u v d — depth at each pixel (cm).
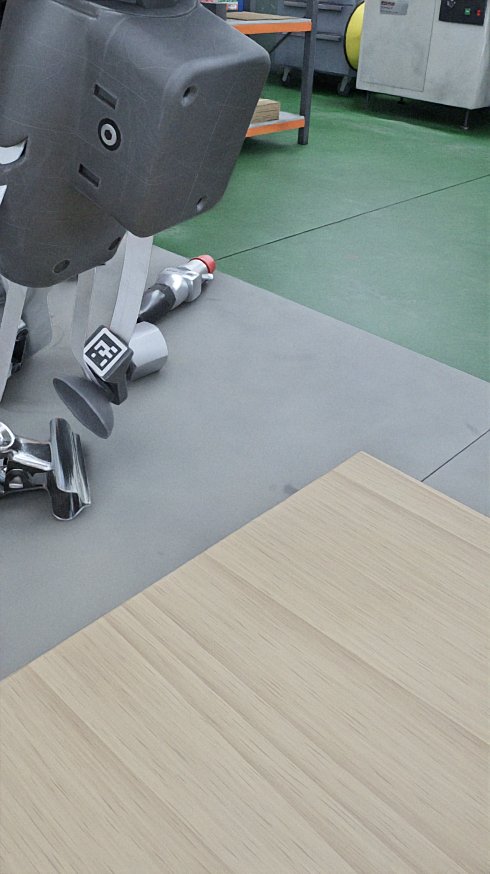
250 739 22.0
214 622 25.9
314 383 45.2
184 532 33.4
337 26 478.9
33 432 39.7
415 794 20.7
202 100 18.3
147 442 39.2
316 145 371.4
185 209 21.6
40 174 20.7
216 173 21.5
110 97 18.8
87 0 17.6
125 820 19.8
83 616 29.0
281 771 21.2
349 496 32.1
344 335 50.9
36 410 41.5
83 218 22.8
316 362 47.4
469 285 219.5
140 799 20.3
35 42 18.3
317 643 25.2
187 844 19.3
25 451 34.2
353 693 23.6
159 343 44.3
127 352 34.2
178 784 20.7
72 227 22.9
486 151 377.1
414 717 22.9
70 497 34.9
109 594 30.0
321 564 28.5
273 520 30.6
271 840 19.5
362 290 213.0
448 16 400.2
